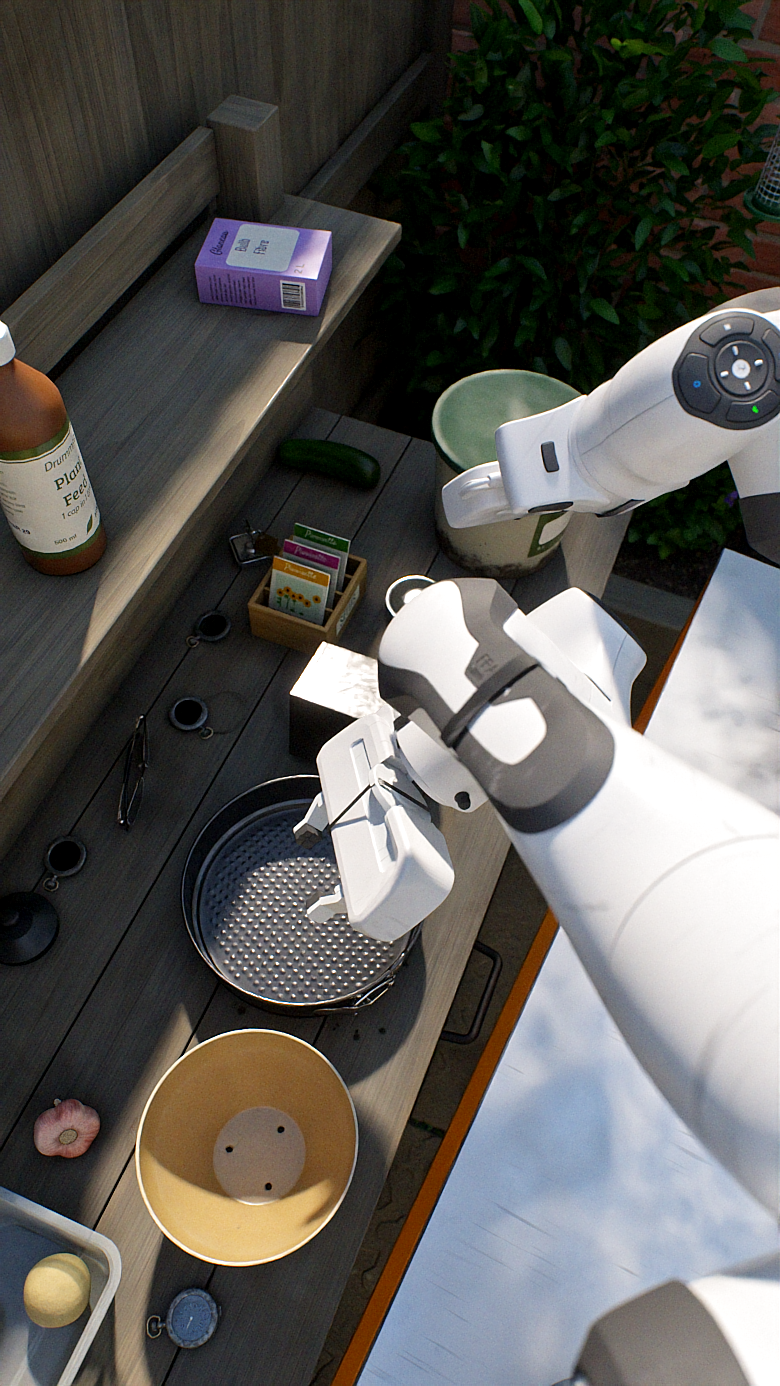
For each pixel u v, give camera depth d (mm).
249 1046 829
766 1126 262
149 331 974
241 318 992
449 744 453
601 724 399
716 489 1965
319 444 1288
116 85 919
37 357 865
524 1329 808
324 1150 835
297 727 1021
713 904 313
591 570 1249
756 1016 275
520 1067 924
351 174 1472
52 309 860
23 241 873
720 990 289
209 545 1217
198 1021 919
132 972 940
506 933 1865
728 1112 275
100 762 1063
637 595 1824
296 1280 806
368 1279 1539
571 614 630
